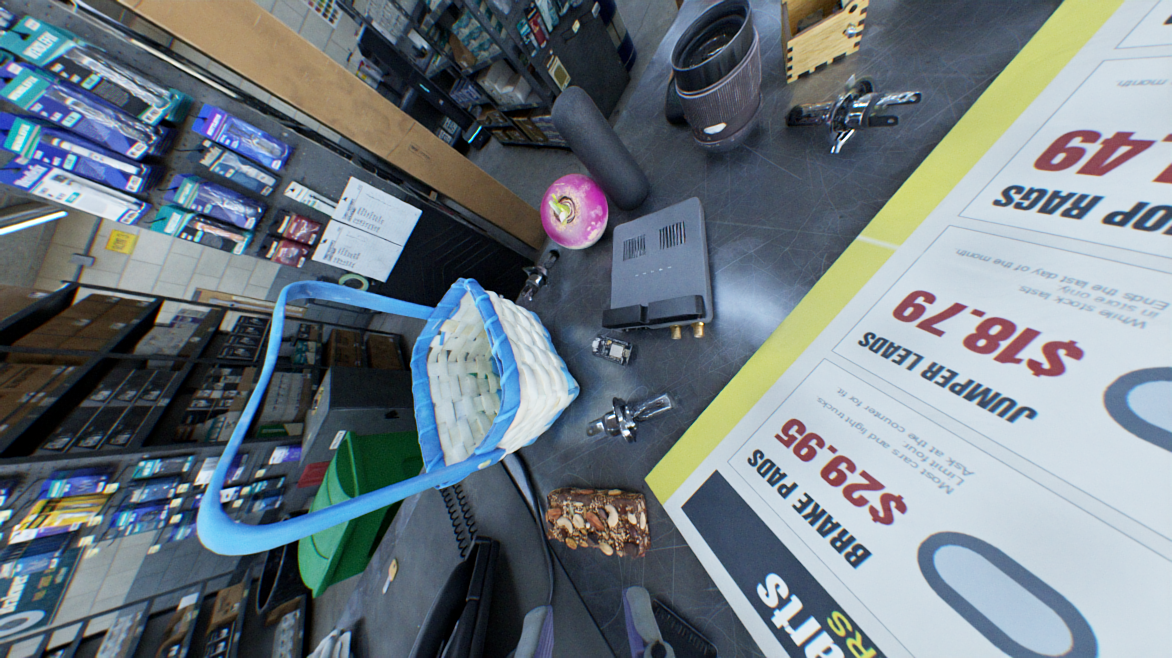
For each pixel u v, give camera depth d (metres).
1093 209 0.133
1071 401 0.122
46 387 1.398
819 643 0.145
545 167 2.504
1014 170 0.153
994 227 0.151
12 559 1.170
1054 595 0.112
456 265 1.682
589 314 0.322
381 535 1.359
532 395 0.216
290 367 2.268
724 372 0.217
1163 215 0.121
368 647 0.401
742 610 0.167
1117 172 0.132
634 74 2.076
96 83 0.746
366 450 1.378
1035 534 0.118
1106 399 0.117
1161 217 0.122
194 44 0.936
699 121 0.238
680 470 0.214
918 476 0.142
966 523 0.129
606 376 0.283
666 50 0.374
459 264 1.692
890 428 0.152
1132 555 0.105
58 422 1.482
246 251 1.158
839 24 0.210
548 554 0.257
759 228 0.232
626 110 0.391
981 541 0.125
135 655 2.292
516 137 2.753
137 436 1.395
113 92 0.766
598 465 0.260
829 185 0.209
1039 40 0.163
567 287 0.360
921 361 0.153
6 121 0.709
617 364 0.279
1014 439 0.128
